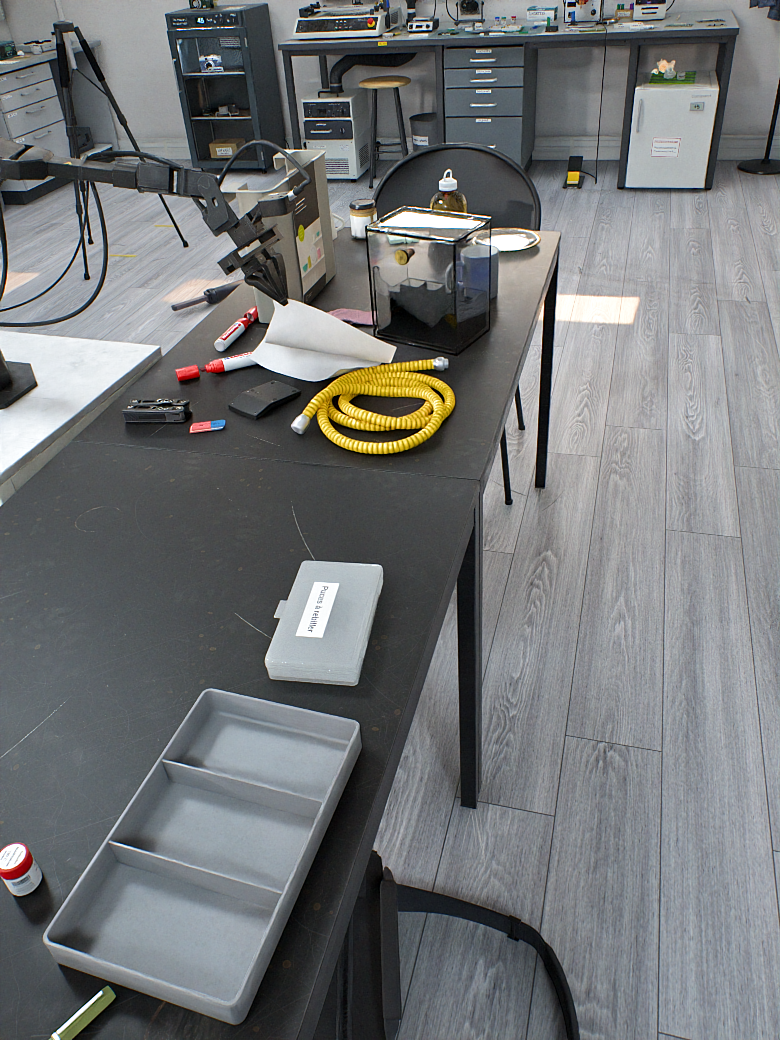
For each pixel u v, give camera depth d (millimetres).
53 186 5600
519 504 2387
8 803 792
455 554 1052
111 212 5094
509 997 1320
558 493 2418
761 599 2011
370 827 762
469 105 4756
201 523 1140
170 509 1172
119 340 3512
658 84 4525
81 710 881
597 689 1817
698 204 4499
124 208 5147
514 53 4543
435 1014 1307
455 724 1764
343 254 1991
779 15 4479
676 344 3151
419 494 1163
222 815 764
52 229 4881
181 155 6094
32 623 997
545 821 1567
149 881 715
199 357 1573
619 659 1884
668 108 4454
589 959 1359
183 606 1004
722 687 1800
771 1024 1266
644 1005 1298
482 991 1330
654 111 4479
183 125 6004
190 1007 625
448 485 1177
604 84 5149
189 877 704
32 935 687
